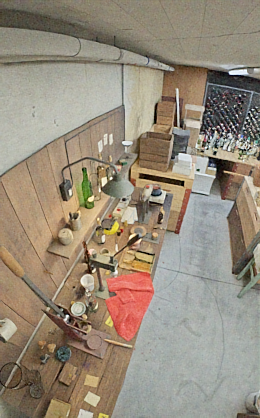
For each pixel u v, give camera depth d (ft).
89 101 3.586
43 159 2.615
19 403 2.305
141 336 5.704
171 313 6.288
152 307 6.485
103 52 2.243
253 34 1.524
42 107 2.422
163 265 7.861
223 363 4.843
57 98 2.658
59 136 3.009
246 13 1.015
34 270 2.944
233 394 4.077
